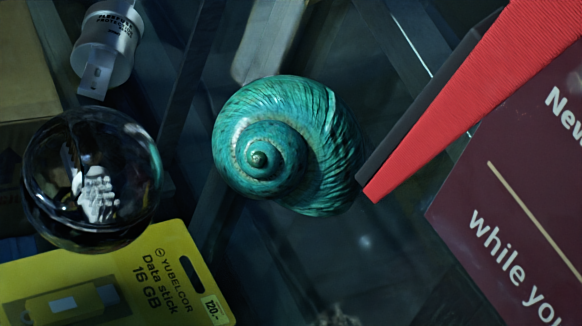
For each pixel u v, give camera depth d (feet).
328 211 1.889
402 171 0.470
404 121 0.460
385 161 0.479
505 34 0.394
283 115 1.840
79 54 1.929
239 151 1.815
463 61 0.425
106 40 1.913
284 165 1.810
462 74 0.418
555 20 0.374
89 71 1.918
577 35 0.370
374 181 0.487
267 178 1.820
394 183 0.477
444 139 0.442
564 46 0.376
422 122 0.447
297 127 1.840
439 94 0.432
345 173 1.870
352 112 1.916
